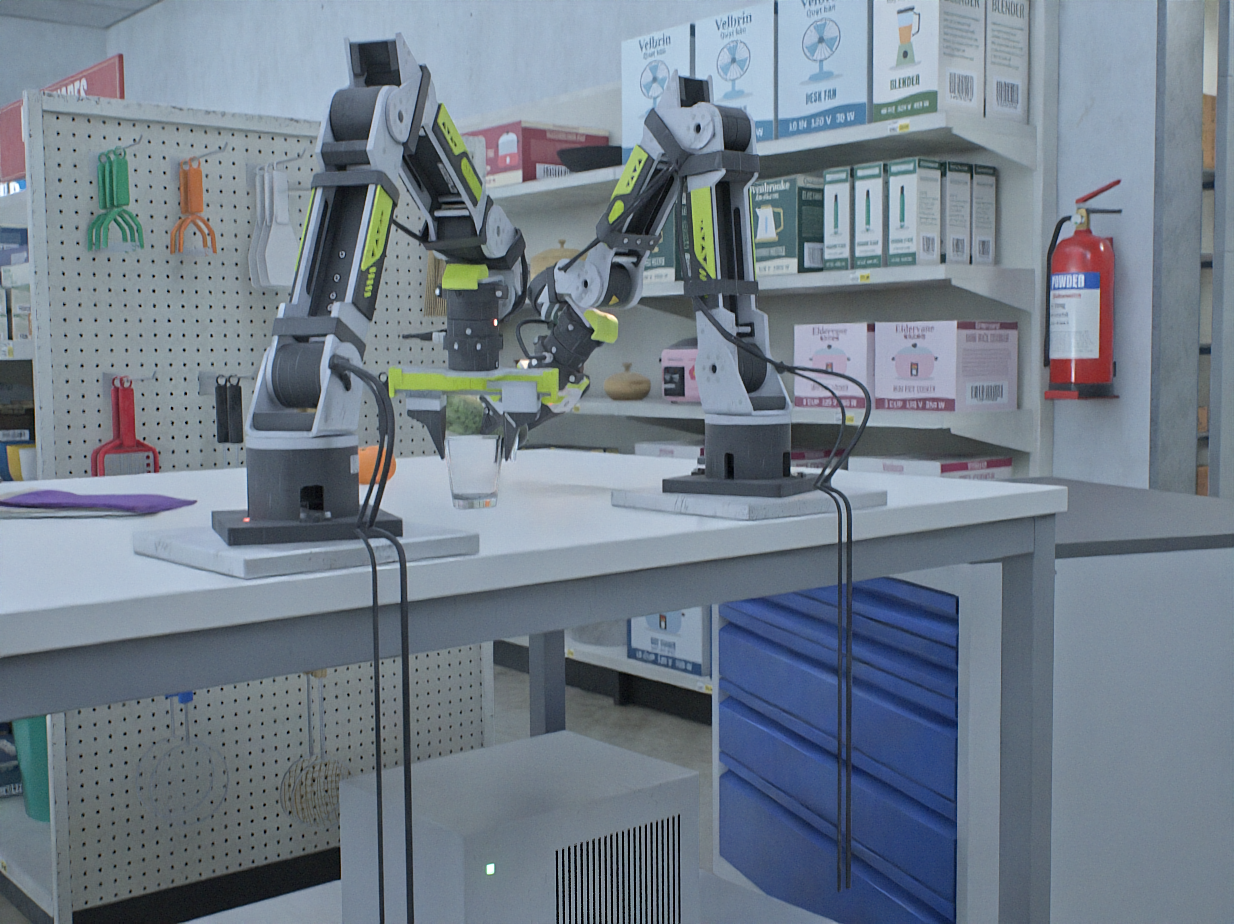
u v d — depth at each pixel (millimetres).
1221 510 2451
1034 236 3565
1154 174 3368
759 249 3808
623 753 2066
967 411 3472
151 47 8002
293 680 2675
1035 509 1733
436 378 1583
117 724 2469
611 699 4449
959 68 3377
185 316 2509
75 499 1592
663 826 1932
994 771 2041
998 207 3648
